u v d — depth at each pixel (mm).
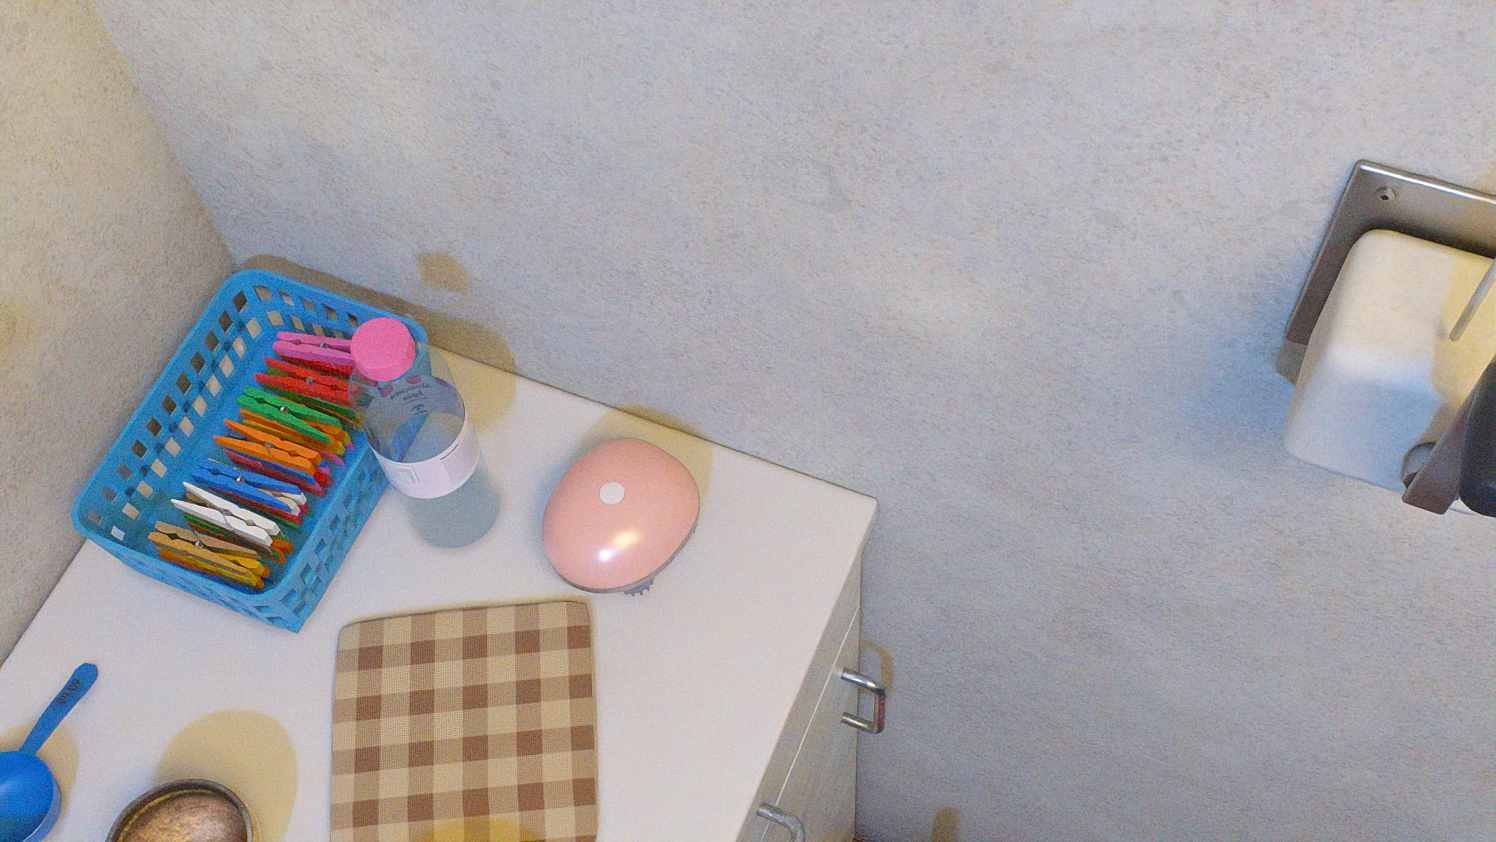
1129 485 946
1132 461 922
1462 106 615
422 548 1089
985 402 933
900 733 1470
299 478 1092
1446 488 647
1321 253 706
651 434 1123
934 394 948
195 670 1054
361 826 987
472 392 1148
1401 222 671
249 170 1059
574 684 1025
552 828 984
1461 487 544
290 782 1013
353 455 1123
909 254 841
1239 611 1020
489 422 1135
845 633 1202
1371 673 1018
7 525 1040
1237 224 721
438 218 1011
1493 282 599
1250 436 854
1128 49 660
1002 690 1286
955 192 782
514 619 1049
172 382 1093
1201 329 795
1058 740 1328
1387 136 643
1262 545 942
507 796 990
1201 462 894
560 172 910
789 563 1069
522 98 863
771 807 1077
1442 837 1183
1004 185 763
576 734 1008
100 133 1004
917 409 971
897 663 1329
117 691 1049
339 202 1046
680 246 924
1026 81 699
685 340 1015
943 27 692
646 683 1033
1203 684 1130
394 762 1005
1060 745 1336
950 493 1043
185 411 1113
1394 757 1105
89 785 1019
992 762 1436
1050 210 765
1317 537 911
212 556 1045
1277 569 958
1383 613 951
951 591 1168
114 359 1090
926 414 971
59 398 1049
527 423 1133
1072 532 1021
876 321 907
